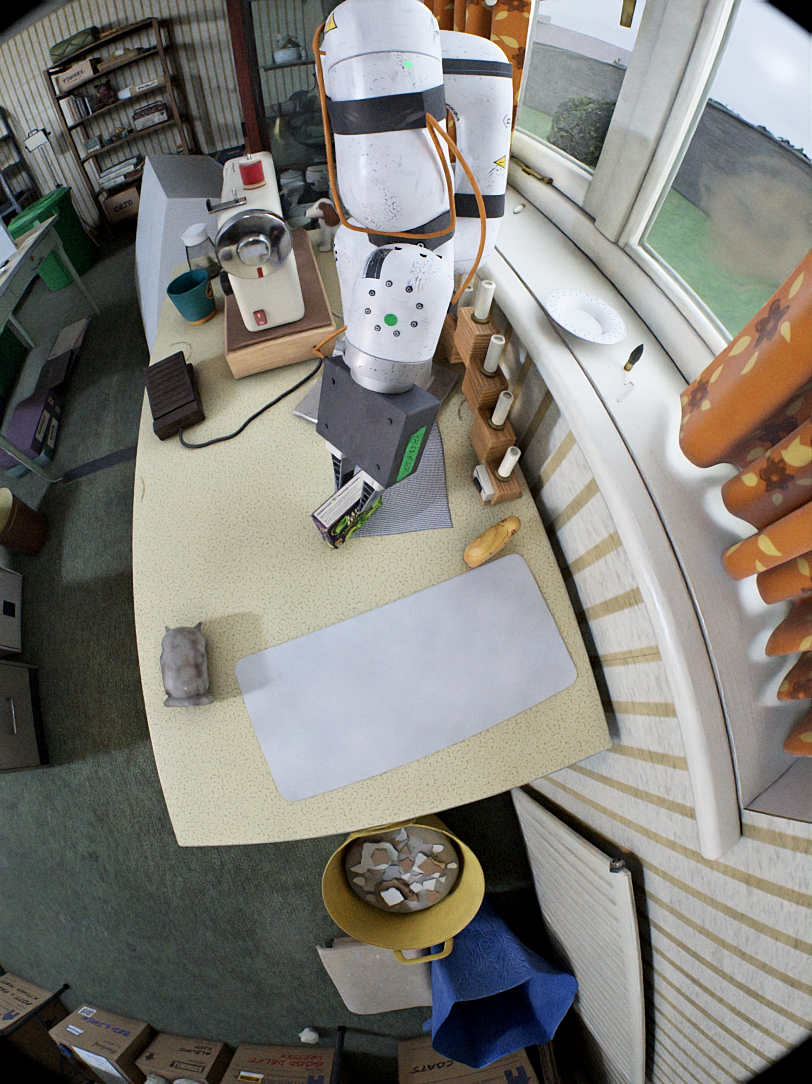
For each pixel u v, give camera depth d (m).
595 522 0.424
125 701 1.063
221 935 0.783
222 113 1.721
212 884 0.862
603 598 0.436
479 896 0.695
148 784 0.970
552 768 0.406
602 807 0.487
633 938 0.308
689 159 2.665
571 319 0.381
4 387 1.509
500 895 0.892
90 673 1.083
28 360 1.649
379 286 0.247
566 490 0.473
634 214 0.336
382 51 0.116
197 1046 0.470
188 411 0.527
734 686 0.252
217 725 0.412
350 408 0.354
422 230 0.252
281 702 0.426
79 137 1.304
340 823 0.379
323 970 0.761
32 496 1.315
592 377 0.357
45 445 1.331
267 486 0.523
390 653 0.451
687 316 0.336
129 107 1.304
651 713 0.361
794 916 0.109
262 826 0.371
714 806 0.216
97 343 1.655
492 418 0.469
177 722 0.409
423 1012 0.691
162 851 0.886
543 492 0.536
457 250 0.333
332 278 0.694
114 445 1.409
